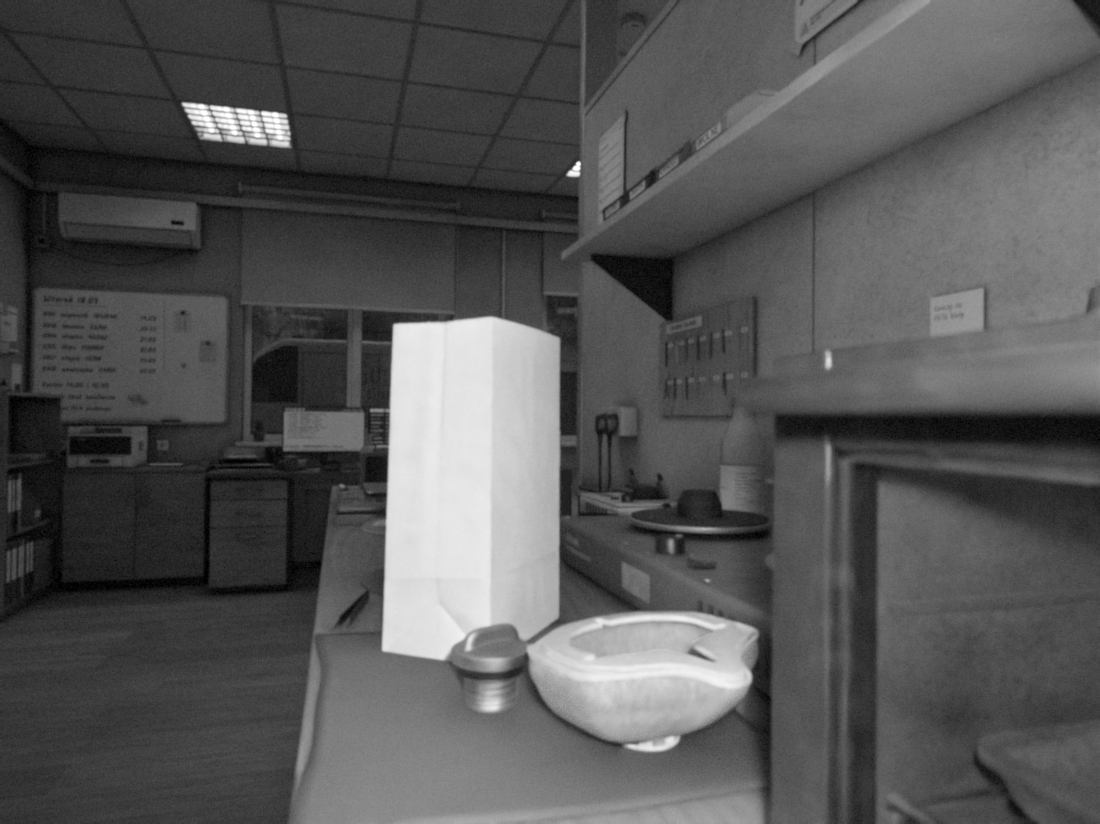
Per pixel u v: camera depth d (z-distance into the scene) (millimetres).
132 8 3185
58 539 4618
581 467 2172
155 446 5037
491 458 573
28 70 3774
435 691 517
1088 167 703
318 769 401
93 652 3400
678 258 1562
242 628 3806
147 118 4372
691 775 399
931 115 827
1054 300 735
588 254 1549
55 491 4611
